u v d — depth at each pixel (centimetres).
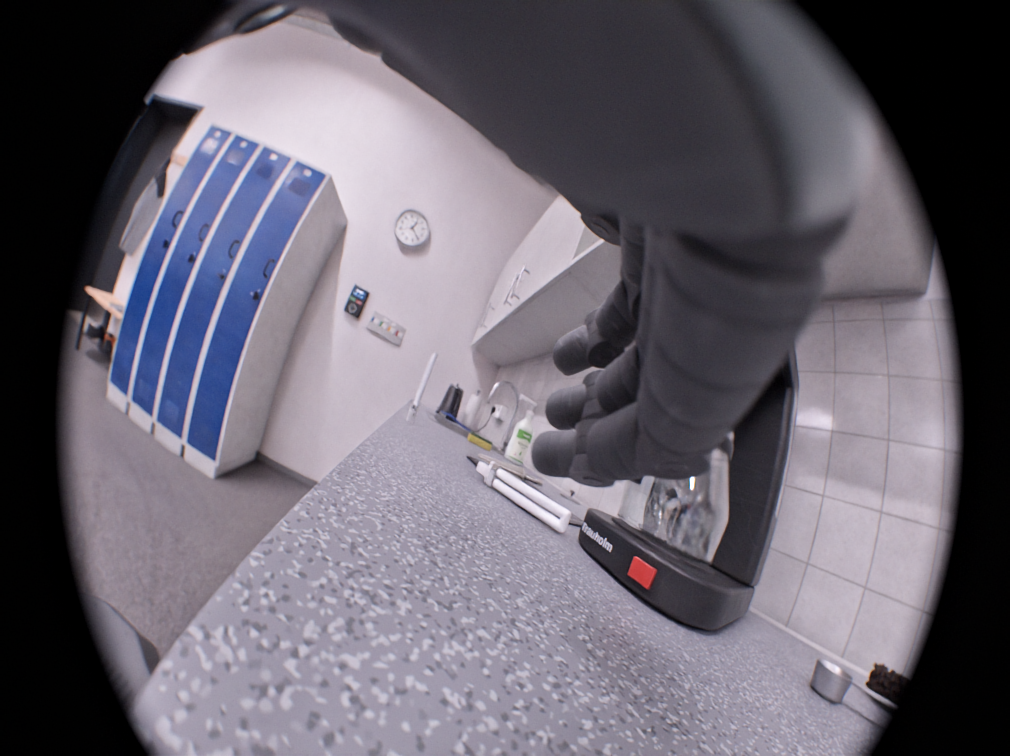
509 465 52.4
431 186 170.3
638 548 19.3
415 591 8.6
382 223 159.3
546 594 13.2
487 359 207.0
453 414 166.9
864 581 12.8
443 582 10.1
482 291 199.0
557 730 5.3
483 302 200.4
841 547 17.5
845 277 19.7
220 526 73.6
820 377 25.9
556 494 65.0
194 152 54.0
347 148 136.7
